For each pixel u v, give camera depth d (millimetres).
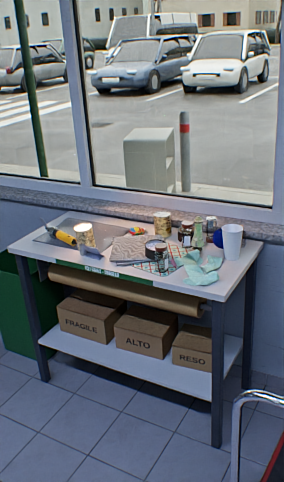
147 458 2079
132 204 2490
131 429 2239
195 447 2118
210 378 2102
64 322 2462
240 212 2208
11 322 2705
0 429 2282
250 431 2179
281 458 1836
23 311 2597
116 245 2108
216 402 1981
